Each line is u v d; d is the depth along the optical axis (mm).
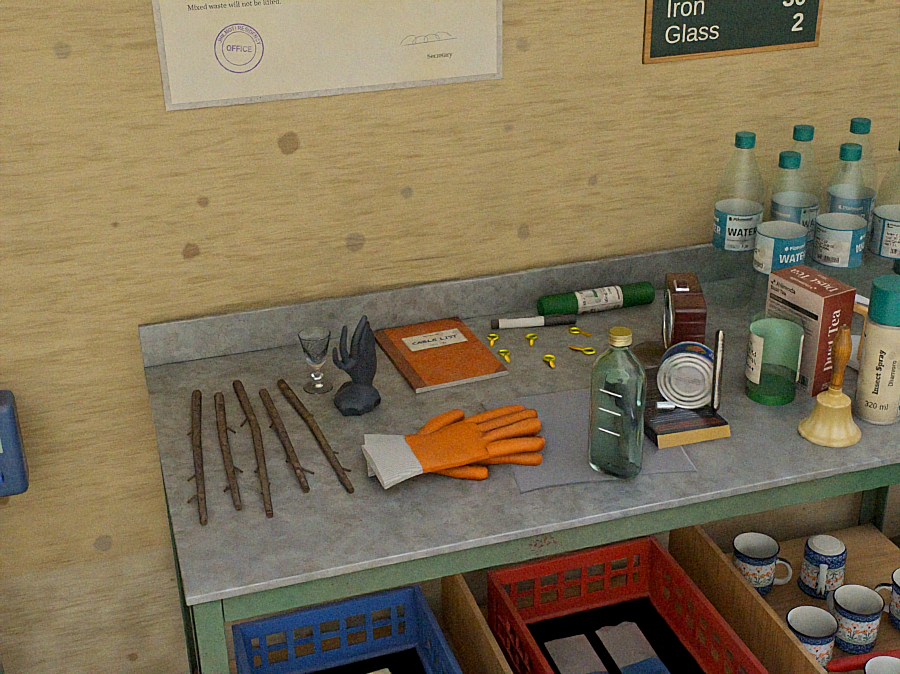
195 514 1518
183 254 1865
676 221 2105
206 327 1886
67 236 1801
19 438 1800
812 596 2292
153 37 1720
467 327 1968
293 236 1906
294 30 1770
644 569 2267
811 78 2066
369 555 1433
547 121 1954
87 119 1740
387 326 1979
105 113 1744
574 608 2252
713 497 1541
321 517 1506
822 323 1703
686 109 2020
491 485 1562
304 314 1926
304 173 1869
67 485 1970
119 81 1731
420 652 2157
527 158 1971
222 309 1922
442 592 2220
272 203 1874
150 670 2168
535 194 2002
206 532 1483
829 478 1595
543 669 1932
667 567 2184
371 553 1436
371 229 1941
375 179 1908
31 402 1893
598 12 1903
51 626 2070
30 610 2045
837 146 2139
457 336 1939
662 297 2079
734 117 2053
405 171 1917
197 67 1751
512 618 2051
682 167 2064
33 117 1717
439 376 1816
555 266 2033
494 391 1789
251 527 1490
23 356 1858
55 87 1709
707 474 1575
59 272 1820
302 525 1491
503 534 1466
